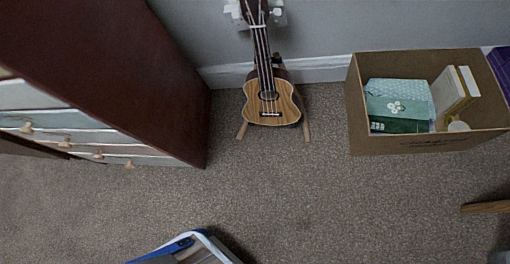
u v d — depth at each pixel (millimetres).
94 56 474
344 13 667
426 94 722
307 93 997
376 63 770
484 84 584
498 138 638
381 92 787
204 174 954
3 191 1202
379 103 747
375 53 723
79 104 428
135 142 628
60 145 644
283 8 643
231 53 917
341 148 843
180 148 782
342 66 882
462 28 621
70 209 1035
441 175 667
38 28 360
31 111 491
